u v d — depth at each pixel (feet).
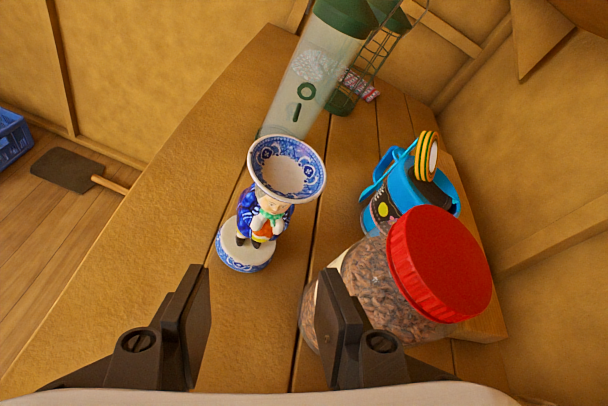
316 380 0.807
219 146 1.227
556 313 1.117
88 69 3.002
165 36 2.639
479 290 0.568
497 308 1.167
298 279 1.004
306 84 1.005
